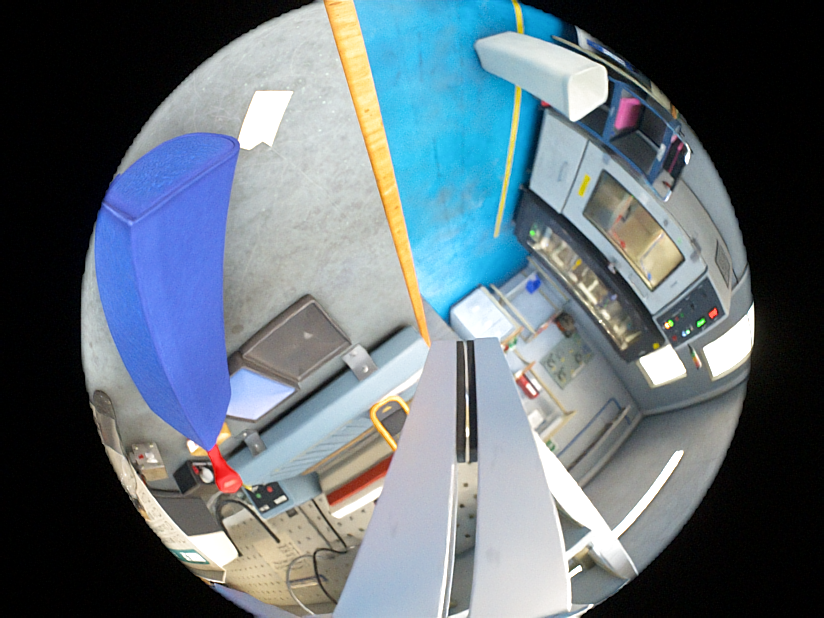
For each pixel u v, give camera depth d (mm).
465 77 960
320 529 571
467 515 563
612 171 1200
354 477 525
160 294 55
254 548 542
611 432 3290
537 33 714
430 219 1799
